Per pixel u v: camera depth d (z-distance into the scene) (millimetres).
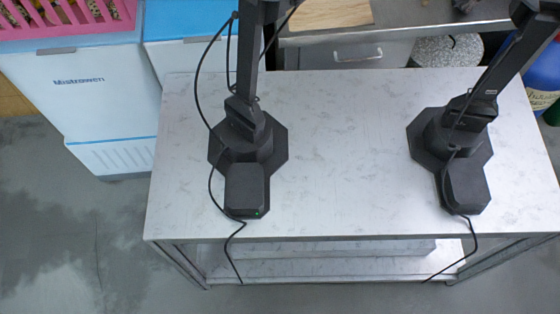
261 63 1167
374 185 974
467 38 1495
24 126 1924
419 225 928
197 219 944
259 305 1546
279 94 1098
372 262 1460
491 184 970
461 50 1466
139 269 1614
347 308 1535
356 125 1050
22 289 1587
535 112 1684
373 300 1547
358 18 1111
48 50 1039
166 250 1016
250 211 915
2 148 1872
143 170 1699
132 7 1052
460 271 1429
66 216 1719
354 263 1460
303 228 930
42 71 1113
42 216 1721
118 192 1764
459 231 920
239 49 756
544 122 1885
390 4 1135
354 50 1171
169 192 975
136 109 1310
